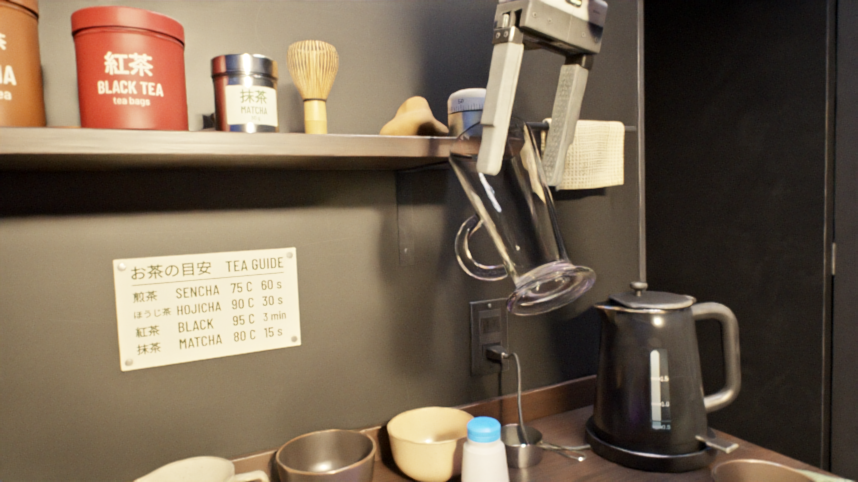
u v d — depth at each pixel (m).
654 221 2.048
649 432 0.743
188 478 0.643
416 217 0.820
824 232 1.534
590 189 0.971
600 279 0.991
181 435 0.687
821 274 1.548
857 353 1.518
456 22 0.836
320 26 0.742
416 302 0.827
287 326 0.730
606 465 0.757
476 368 0.873
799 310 1.607
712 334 1.864
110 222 0.642
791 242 1.615
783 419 1.669
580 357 0.978
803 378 1.609
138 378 0.663
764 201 1.678
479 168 0.431
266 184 0.720
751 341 1.743
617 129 0.909
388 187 0.798
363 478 0.642
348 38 0.761
